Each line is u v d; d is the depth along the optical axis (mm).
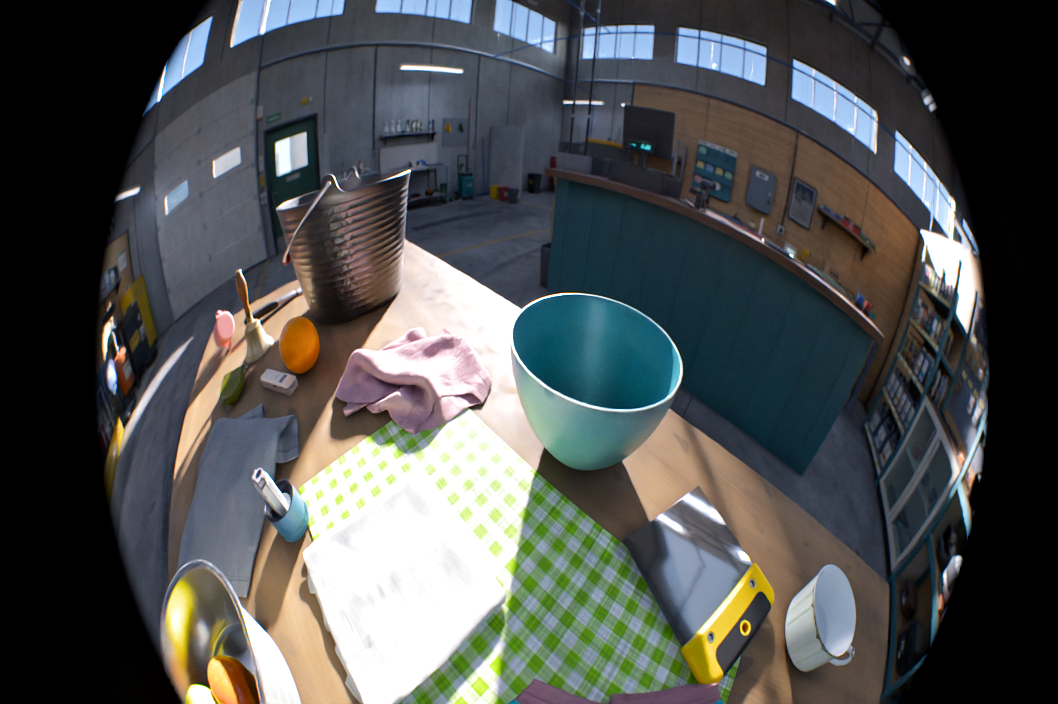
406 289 611
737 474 316
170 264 1327
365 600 169
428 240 3645
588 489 298
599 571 231
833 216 1649
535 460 320
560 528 261
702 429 1512
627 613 202
